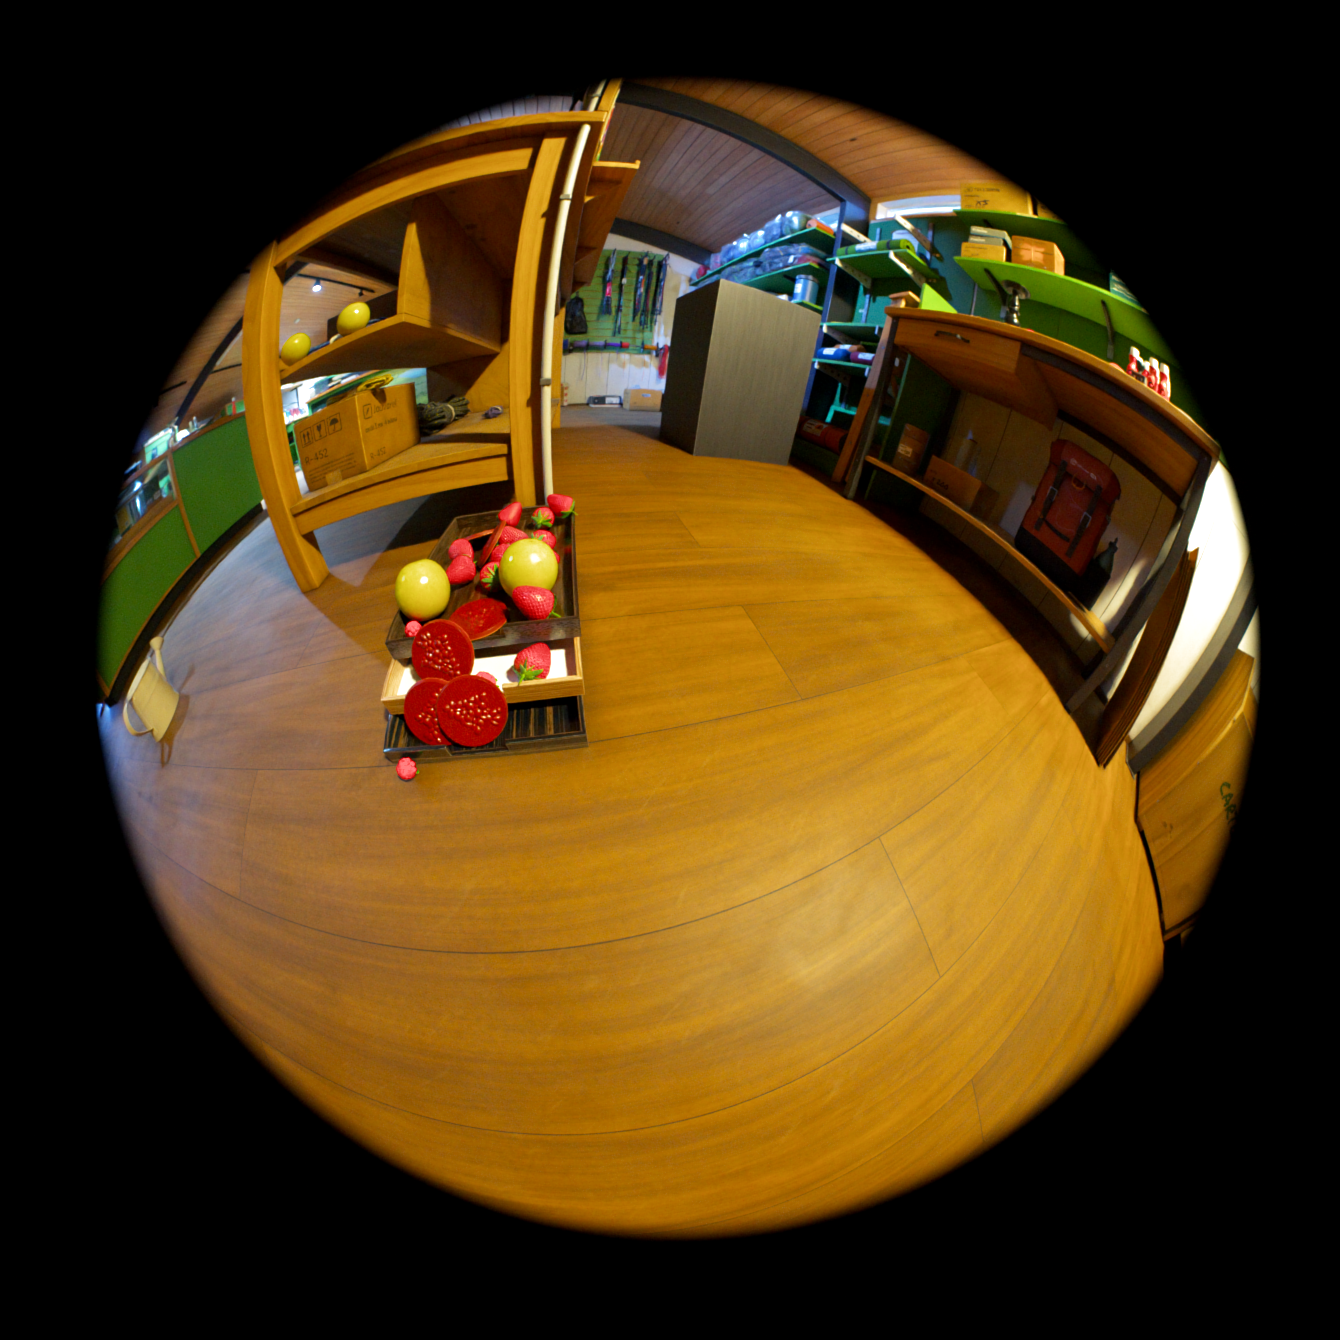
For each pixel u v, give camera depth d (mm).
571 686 317
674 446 1394
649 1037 141
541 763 302
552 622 321
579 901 219
